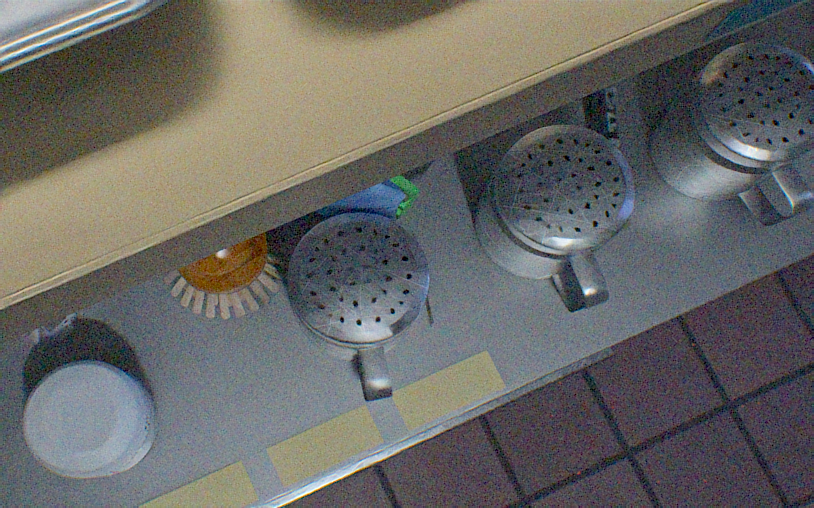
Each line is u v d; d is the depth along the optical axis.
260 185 0.295
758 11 0.333
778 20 0.712
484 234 0.646
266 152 0.299
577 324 0.660
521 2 0.313
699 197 0.674
